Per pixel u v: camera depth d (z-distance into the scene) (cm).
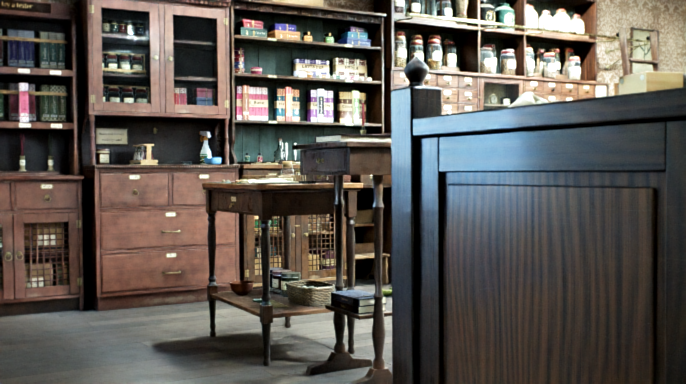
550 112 121.6
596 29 661.6
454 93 591.0
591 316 117.4
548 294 125.3
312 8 530.1
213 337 376.3
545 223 125.6
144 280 459.8
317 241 519.5
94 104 457.0
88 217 463.7
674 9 748.8
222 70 495.4
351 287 339.1
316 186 326.1
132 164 481.1
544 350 126.4
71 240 448.5
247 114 516.3
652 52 661.1
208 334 383.3
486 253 138.7
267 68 538.9
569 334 121.4
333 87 564.8
